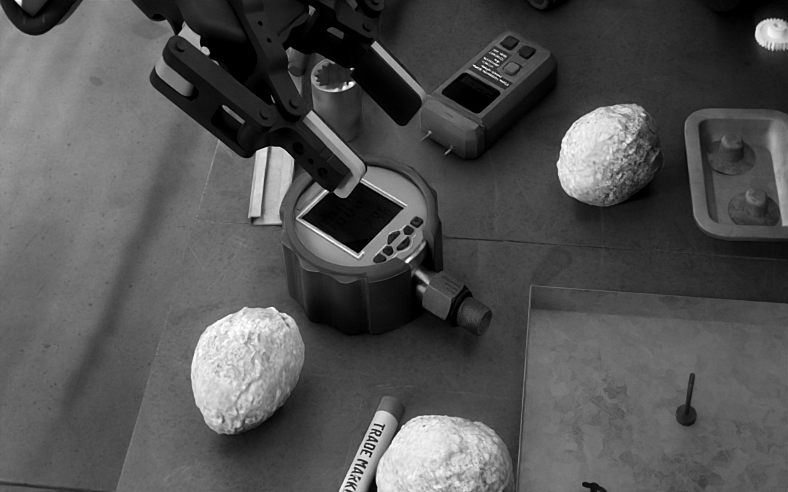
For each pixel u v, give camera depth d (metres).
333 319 0.976
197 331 0.986
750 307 0.953
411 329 0.977
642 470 0.889
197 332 0.985
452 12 1.214
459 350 0.963
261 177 1.076
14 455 1.997
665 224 1.033
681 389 0.930
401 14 1.216
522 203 1.055
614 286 0.995
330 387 0.947
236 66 0.664
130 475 0.907
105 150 2.419
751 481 0.880
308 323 0.986
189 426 0.931
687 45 1.169
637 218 1.038
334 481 0.896
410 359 0.960
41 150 2.427
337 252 0.961
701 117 1.078
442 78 1.156
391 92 0.699
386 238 0.968
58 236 2.285
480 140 1.080
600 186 1.010
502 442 0.854
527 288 0.998
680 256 1.011
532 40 1.183
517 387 0.939
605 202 1.025
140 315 2.162
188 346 0.977
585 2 1.214
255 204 1.057
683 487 0.879
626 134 1.008
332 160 0.648
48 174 2.386
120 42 2.618
